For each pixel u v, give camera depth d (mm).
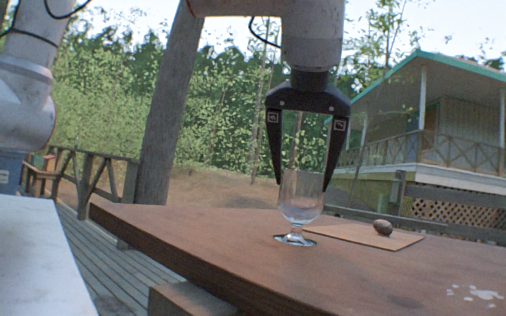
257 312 282
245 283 297
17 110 404
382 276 358
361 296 280
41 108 455
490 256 544
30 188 4948
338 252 476
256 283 289
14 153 2475
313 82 385
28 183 4479
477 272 402
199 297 311
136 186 2860
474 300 276
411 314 239
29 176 4486
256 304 285
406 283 333
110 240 2949
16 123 407
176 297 300
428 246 621
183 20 2871
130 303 1700
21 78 404
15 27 402
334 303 257
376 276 356
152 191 2838
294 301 259
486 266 447
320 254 448
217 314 279
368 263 421
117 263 2351
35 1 404
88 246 2595
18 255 259
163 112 2849
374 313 239
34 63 422
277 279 308
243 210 870
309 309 248
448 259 492
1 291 184
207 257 351
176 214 619
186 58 2901
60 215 3525
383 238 650
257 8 340
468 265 450
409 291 303
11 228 334
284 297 266
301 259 404
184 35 2874
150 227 457
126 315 1542
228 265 333
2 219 359
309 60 356
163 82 2863
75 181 3803
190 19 2878
